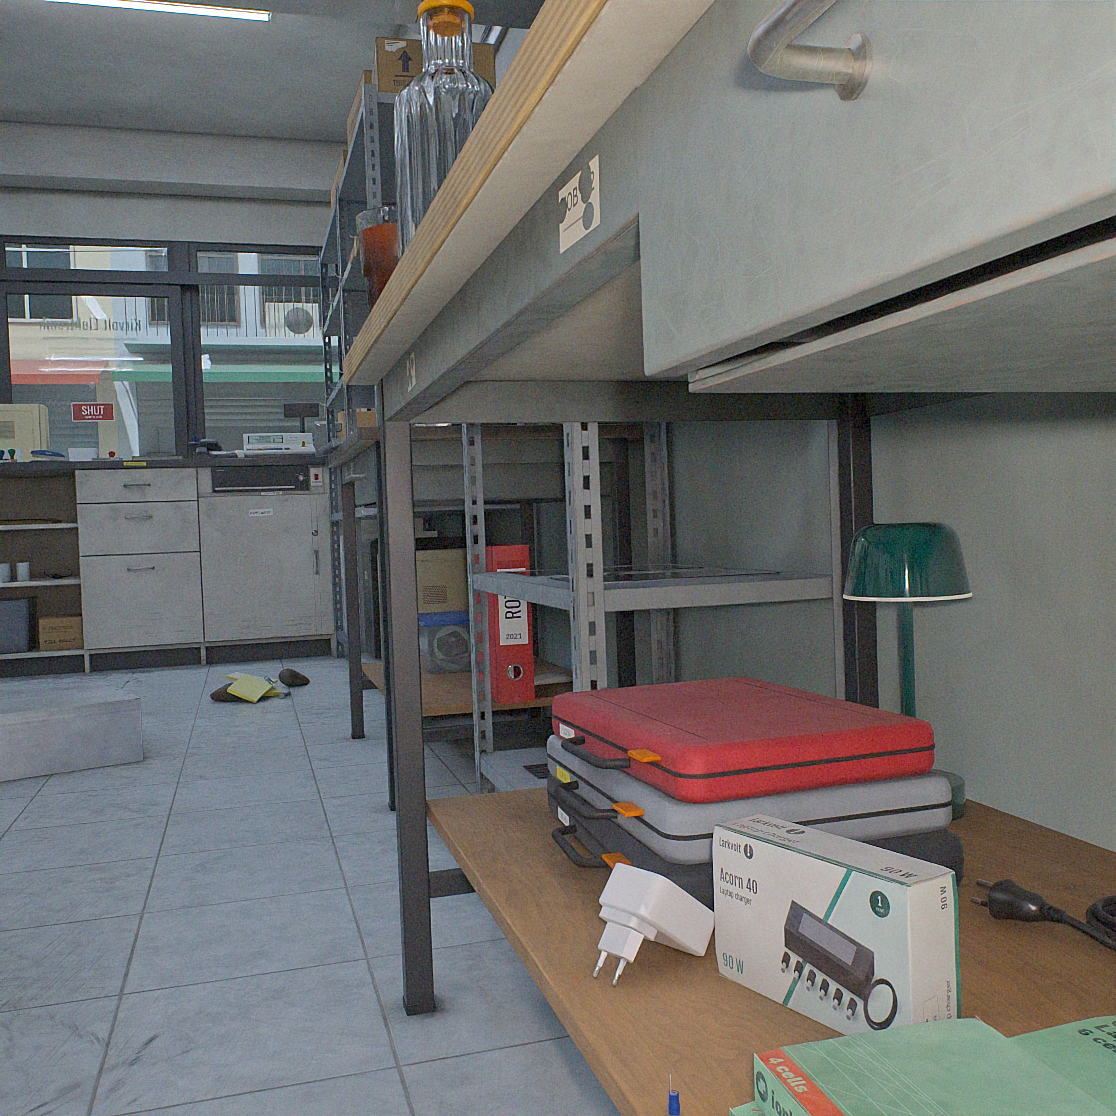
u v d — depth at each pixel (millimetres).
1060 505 1149
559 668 2694
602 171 475
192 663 4781
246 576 4779
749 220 338
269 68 5681
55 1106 1073
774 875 702
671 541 2202
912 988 616
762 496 1808
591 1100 1047
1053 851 996
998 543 1247
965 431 1295
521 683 2199
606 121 467
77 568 5102
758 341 355
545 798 1258
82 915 1620
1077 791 1144
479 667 2103
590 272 534
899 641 1445
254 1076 1118
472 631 2076
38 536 5052
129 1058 1167
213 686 4060
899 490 1430
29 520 4612
